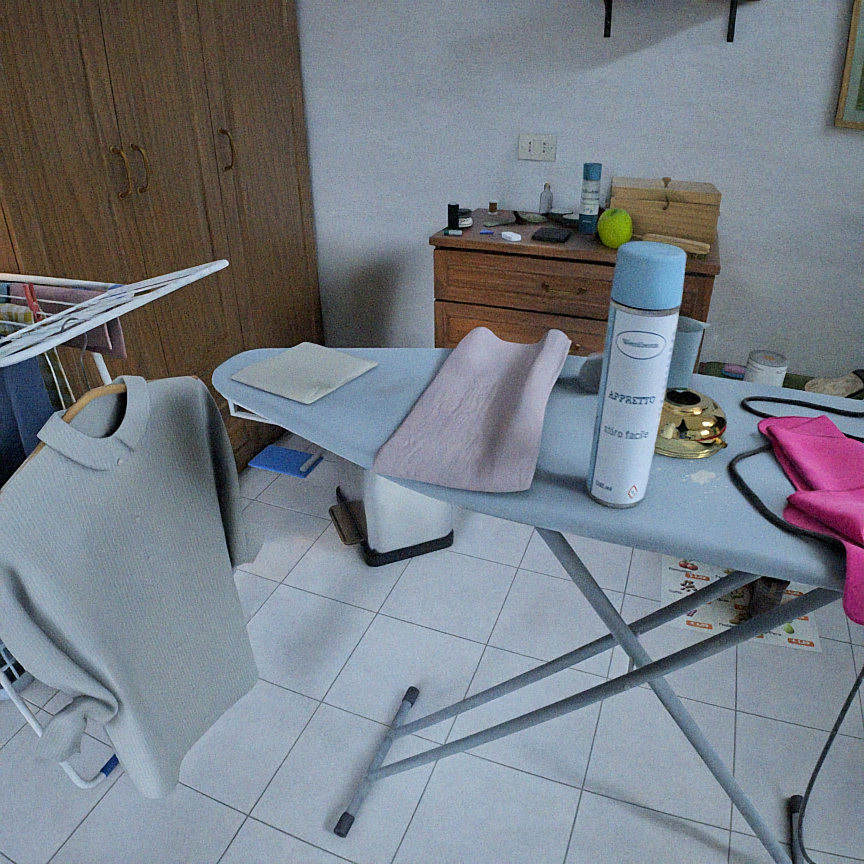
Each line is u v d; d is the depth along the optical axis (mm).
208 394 1097
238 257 1956
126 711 970
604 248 1601
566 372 850
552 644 1566
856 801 1144
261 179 1985
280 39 1917
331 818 1189
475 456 655
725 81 1627
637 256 479
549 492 617
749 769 1237
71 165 1336
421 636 1601
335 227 2317
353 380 841
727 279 1883
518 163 1961
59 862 1084
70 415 831
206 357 1906
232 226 1900
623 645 871
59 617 835
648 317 495
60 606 830
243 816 1190
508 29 1776
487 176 2018
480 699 1138
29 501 778
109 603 946
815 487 593
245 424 2170
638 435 550
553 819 1176
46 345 663
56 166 1300
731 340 1966
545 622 1630
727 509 585
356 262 2355
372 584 1767
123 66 1399
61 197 1331
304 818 1189
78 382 1476
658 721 1358
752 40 1550
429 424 723
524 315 1736
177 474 1032
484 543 1909
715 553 543
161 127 1556
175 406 1007
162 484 1008
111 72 1372
